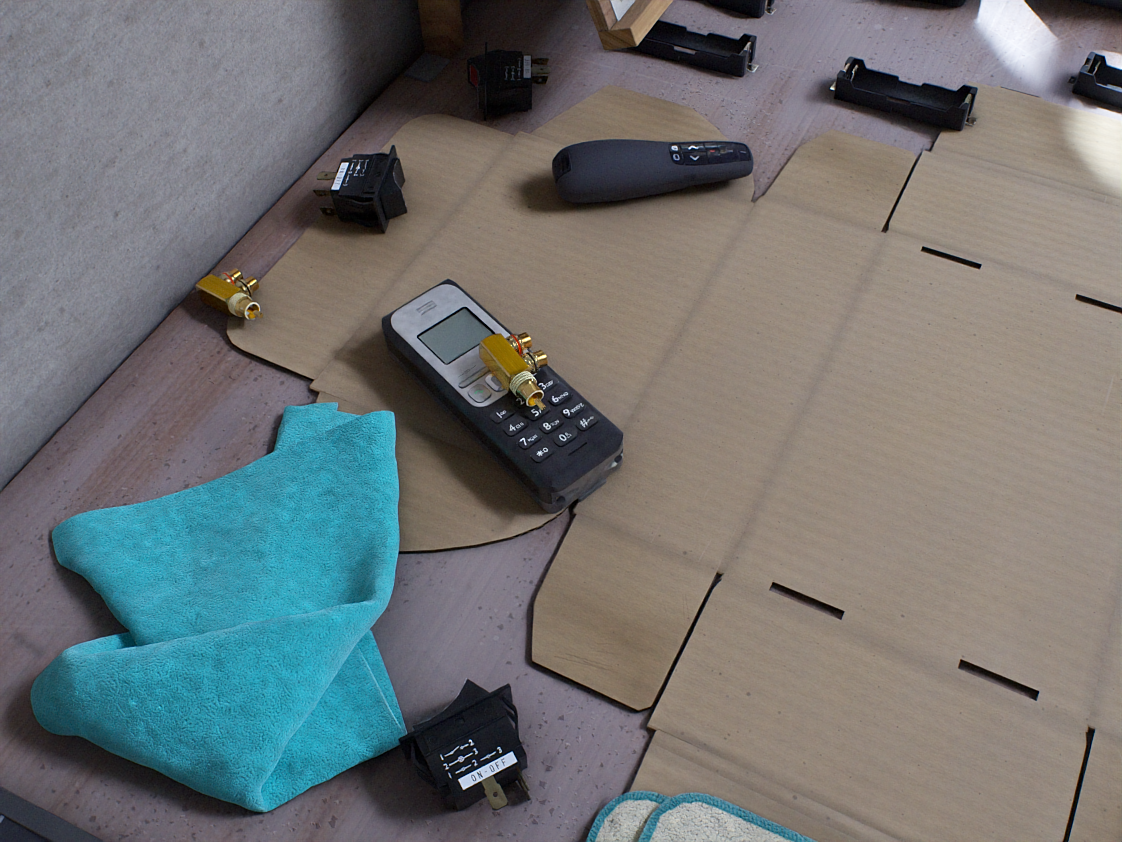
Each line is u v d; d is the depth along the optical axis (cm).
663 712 45.3
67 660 44.6
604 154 62.2
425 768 44.5
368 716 44.8
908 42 72.9
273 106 63.1
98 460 54.4
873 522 50.4
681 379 55.8
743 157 63.2
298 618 44.4
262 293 60.5
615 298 59.3
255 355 57.9
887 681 45.7
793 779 43.4
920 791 42.9
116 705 43.3
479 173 65.9
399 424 54.8
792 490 51.6
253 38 59.5
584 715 45.6
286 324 59.1
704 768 43.8
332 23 65.4
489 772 42.2
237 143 61.3
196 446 54.7
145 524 51.6
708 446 53.3
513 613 48.6
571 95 70.6
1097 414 53.6
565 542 50.3
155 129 55.2
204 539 51.0
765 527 50.4
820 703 45.3
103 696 43.4
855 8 75.4
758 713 45.1
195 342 58.9
